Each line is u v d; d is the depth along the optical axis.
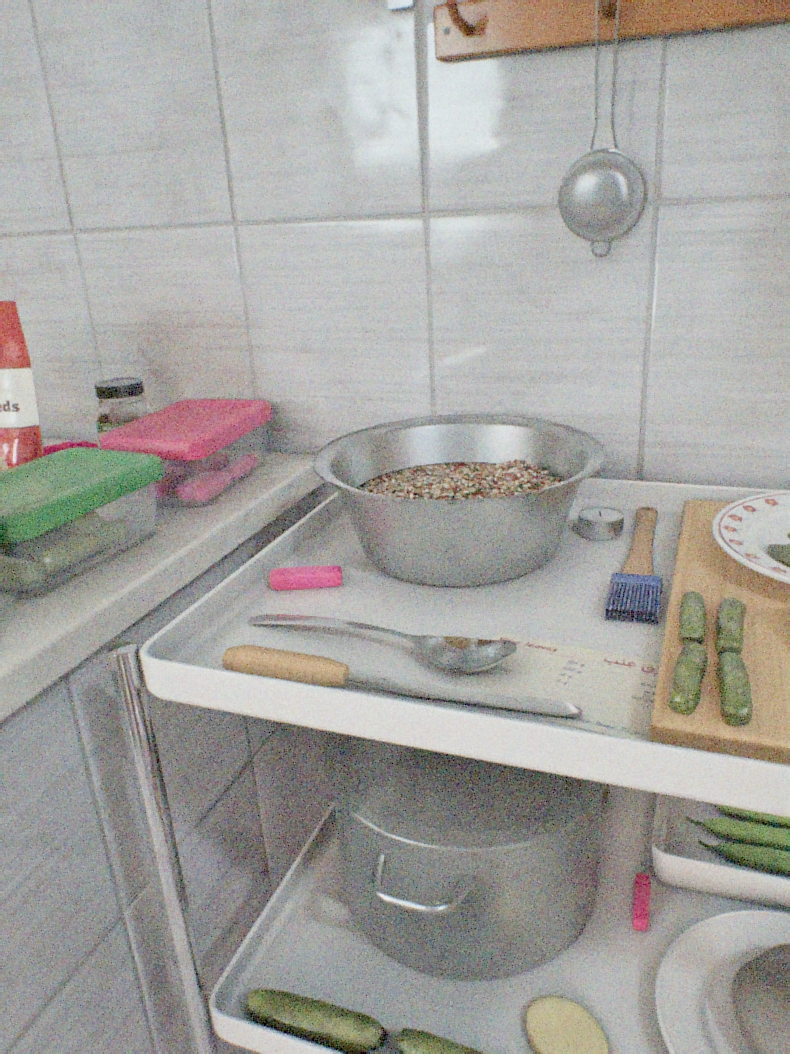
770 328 0.683
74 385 0.966
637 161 0.673
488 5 0.654
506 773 0.635
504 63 0.680
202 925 0.762
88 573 0.617
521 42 0.656
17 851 0.539
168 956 0.714
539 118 0.686
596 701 0.469
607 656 0.513
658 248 0.691
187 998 0.611
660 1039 0.597
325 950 0.683
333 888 0.745
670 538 0.680
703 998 0.616
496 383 0.784
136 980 0.674
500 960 0.638
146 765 0.532
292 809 0.920
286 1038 0.588
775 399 0.702
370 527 0.610
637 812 0.814
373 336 0.810
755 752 0.407
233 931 0.818
